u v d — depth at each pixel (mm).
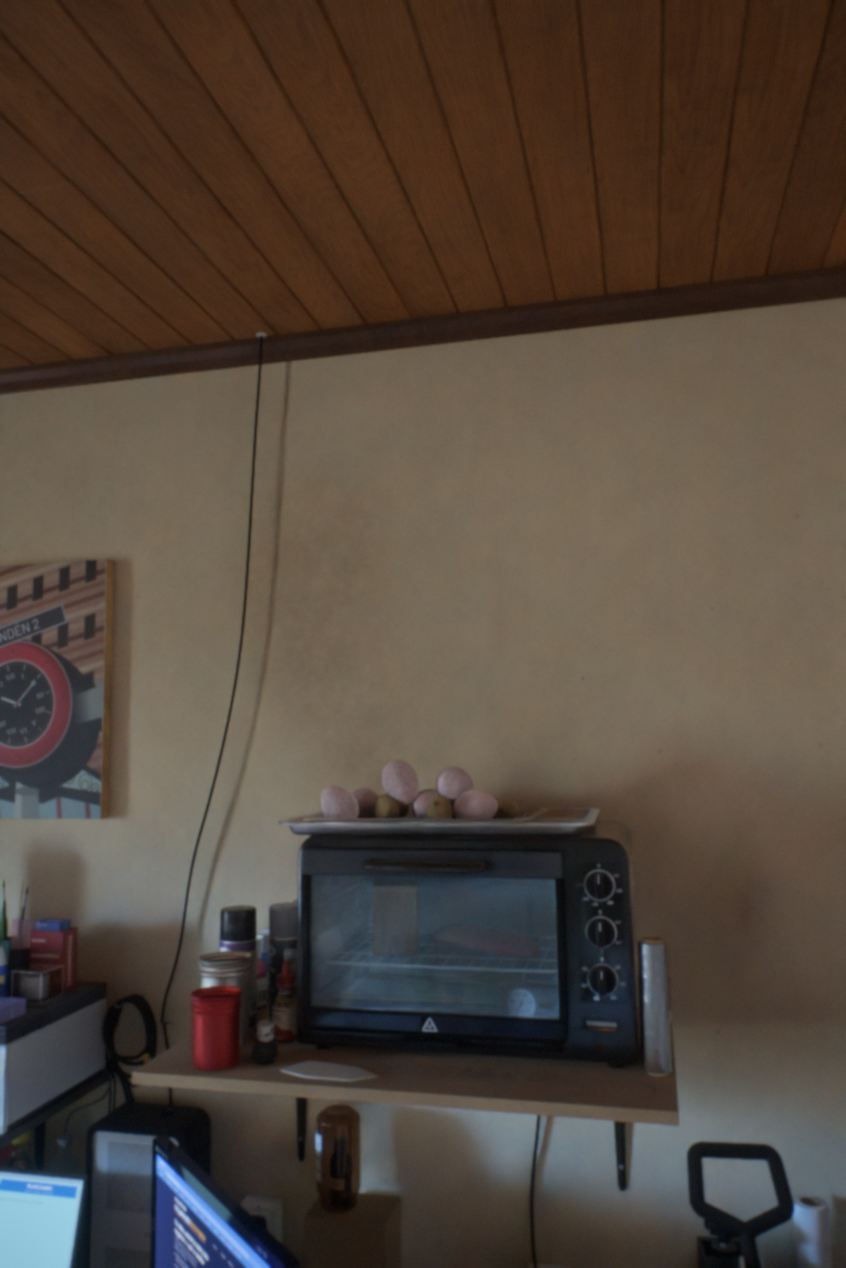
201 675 1994
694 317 1830
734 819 1717
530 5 1121
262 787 1937
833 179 1480
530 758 1815
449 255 1693
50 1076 1743
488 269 1746
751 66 1229
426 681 1879
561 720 1808
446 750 1855
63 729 2020
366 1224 1652
